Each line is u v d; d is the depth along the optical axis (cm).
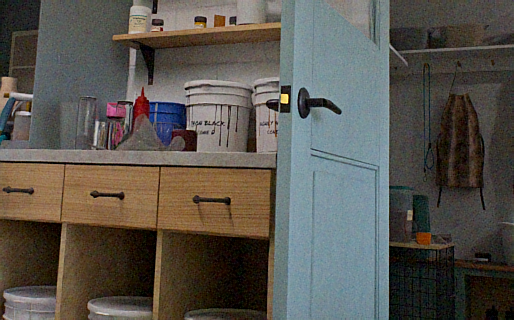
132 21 259.7
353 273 182.2
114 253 224.7
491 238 446.1
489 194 451.1
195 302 203.7
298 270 145.8
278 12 247.2
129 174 193.6
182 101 259.3
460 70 471.0
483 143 452.5
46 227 245.1
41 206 206.1
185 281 198.6
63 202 202.6
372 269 198.8
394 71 491.8
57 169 205.7
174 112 238.1
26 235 235.7
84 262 210.2
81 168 201.7
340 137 175.3
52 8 231.8
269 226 172.2
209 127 221.9
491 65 462.4
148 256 243.6
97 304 205.8
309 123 155.3
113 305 205.5
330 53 170.7
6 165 215.2
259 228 173.1
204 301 208.9
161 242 187.5
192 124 225.7
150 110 238.7
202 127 222.8
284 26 150.7
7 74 280.8
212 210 179.9
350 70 185.4
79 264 208.0
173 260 192.7
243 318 194.4
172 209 185.4
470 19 475.6
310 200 157.0
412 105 483.8
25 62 277.5
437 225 462.6
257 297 231.2
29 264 236.5
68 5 239.7
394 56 424.3
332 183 169.6
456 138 462.5
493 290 437.9
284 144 145.9
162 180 188.4
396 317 429.5
